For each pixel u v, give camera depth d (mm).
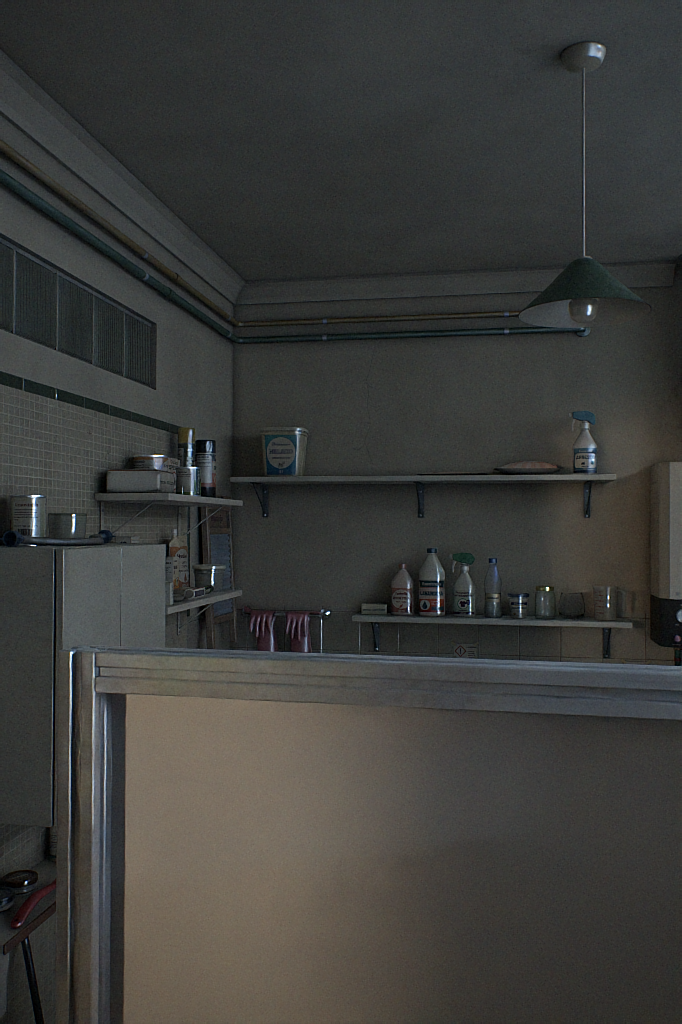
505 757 833
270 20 1718
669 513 3089
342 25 1735
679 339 3311
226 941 890
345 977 863
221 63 1879
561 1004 818
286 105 2065
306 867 873
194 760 900
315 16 1704
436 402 3473
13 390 2007
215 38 1783
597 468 3358
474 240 3034
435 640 3460
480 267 3350
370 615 3383
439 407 3471
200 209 2747
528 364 3411
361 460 3524
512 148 2295
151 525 2792
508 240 3033
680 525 3081
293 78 1941
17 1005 2026
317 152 2325
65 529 2045
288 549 3573
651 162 2380
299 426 3573
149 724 911
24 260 2127
